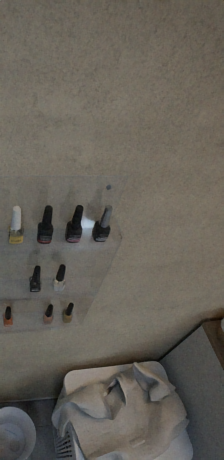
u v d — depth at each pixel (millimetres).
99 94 348
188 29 293
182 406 929
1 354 979
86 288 693
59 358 1050
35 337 889
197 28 292
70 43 301
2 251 572
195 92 345
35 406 1521
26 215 503
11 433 1429
